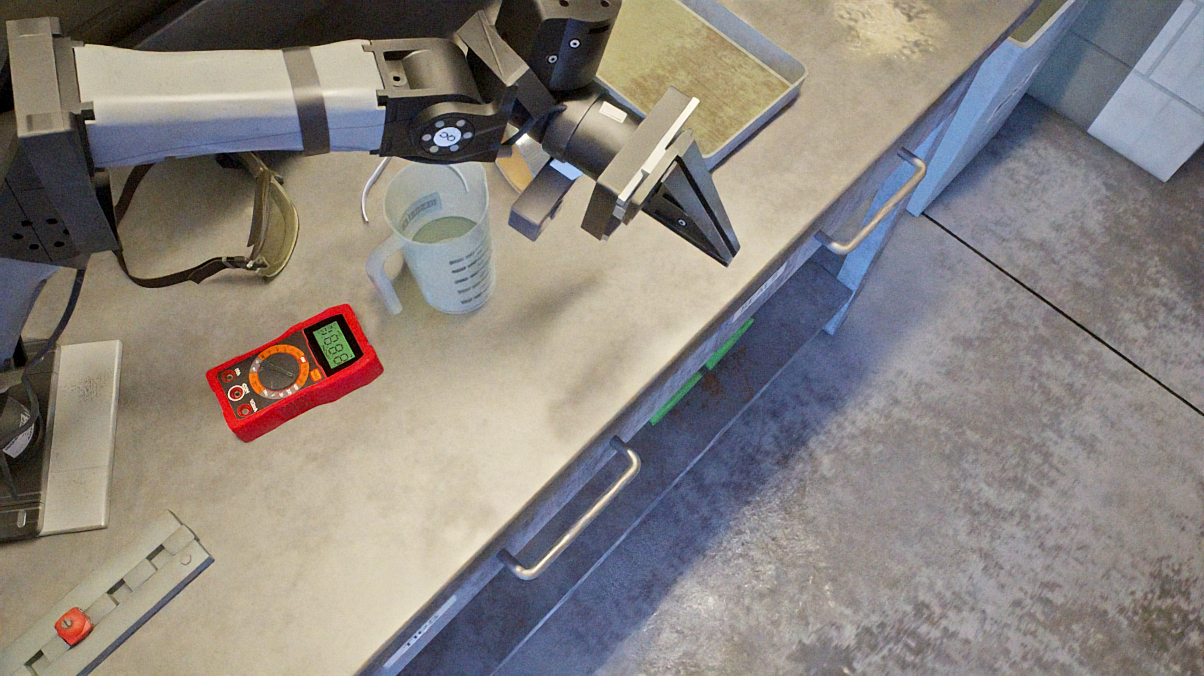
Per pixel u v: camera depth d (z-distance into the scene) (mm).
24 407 826
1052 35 1683
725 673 1626
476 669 1436
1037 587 1691
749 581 1693
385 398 868
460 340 894
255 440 850
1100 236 2001
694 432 1599
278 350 851
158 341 891
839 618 1666
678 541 1722
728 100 1010
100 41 926
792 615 1668
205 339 892
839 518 1742
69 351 876
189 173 972
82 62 528
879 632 1656
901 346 1890
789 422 1820
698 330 900
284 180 969
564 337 896
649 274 925
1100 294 1942
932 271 1963
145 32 921
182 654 772
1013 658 1639
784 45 1048
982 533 1731
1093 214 2025
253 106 559
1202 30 1771
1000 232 2004
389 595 794
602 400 869
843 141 993
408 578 800
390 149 627
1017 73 1665
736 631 1656
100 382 863
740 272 926
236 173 972
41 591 793
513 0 604
